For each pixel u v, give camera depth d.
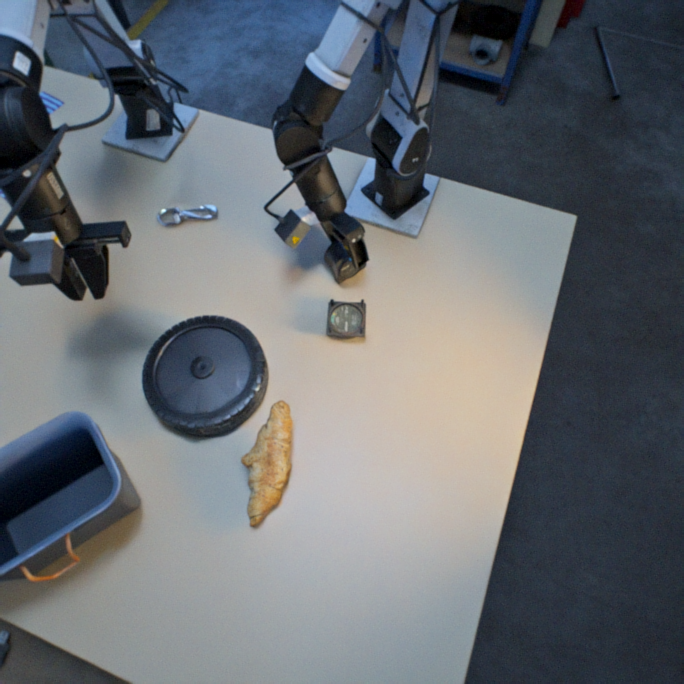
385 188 0.868
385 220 0.901
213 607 0.657
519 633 1.361
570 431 1.591
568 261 1.857
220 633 0.645
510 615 1.379
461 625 0.646
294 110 0.649
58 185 0.543
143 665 0.631
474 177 2.029
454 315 0.834
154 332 0.826
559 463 1.550
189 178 0.962
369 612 0.653
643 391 1.645
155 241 0.902
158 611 0.656
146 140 0.988
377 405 0.770
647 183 2.008
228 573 0.674
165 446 0.747
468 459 0.735
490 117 2.168
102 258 0.608
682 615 1.375
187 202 0.938
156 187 0.954
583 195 1.986
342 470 0.730
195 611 0.656
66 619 0.653
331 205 0.745
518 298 0.846
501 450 0.740
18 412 0.771
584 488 1.518
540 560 1.436
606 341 1.721
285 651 0.636
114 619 0.653
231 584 0.669
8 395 0.782
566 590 1.403
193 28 2.434
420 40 0.657
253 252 0.890
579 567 1.428
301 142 0.657
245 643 0.640
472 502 0.710
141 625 0.649
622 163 2.053
